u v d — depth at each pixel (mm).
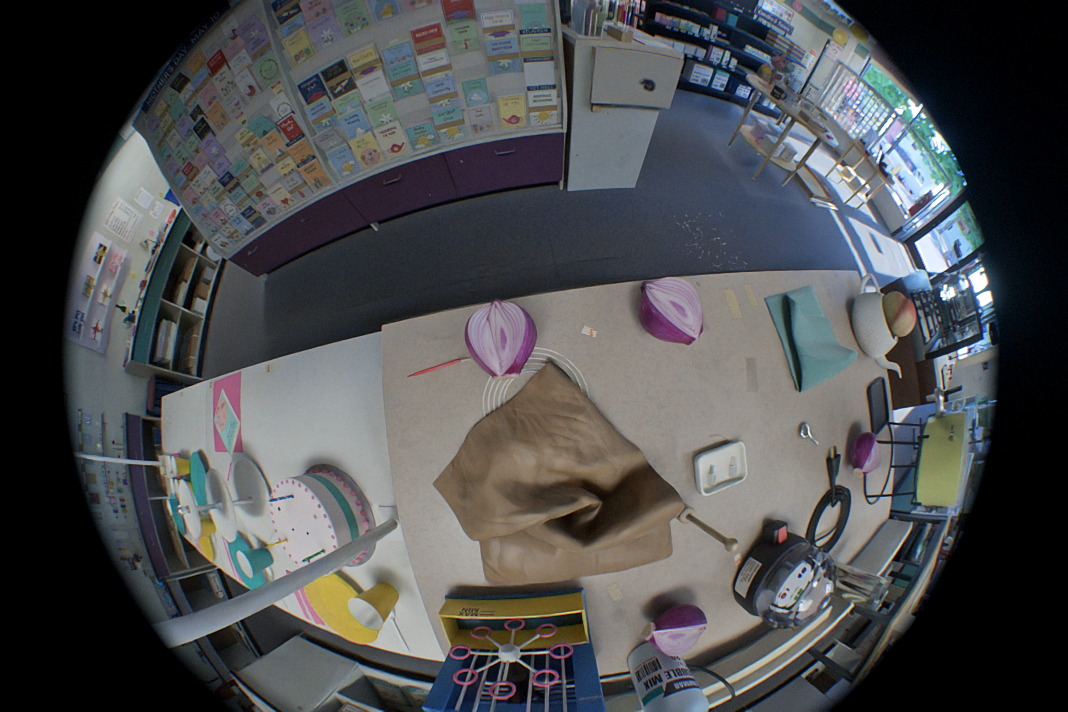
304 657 547
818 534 199
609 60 613
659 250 1315
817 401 253
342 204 1152
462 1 409
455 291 1319
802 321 267
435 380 294
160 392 895
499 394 285
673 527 239
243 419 464
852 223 1360
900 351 470
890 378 542
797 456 239
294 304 1399
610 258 1315
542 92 830
